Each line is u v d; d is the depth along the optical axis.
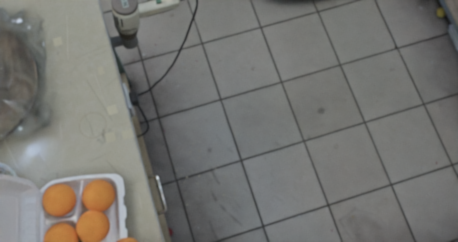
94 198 1.002
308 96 2.036
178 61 2.076
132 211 1.067
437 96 2.047
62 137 1.117
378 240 1.855
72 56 1.182
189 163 1.936
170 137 1.969
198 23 2.135
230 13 2.154
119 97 1.151
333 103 2.028
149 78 2.048
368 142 1.978
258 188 1.910
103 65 1.176
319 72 2.072
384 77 2.070
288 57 2.091
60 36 1.198
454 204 1.904
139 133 1.801
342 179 1.927
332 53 2.101
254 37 2.118
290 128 1.990
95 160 1.102
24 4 1.225
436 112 2.024
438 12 2.142
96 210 1.018
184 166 1.932
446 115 2.021
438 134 1.995
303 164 1.943
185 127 1.983
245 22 2.141
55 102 1.144
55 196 0.998
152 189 1.736
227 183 1.914
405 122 2.008
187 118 1.996
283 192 1.907
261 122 1.996
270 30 2.131
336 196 1.905
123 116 1.136
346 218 1.879
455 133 1.997
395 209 1.894
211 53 2.090
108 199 1.016
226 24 2.136
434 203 1.904
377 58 2.098
